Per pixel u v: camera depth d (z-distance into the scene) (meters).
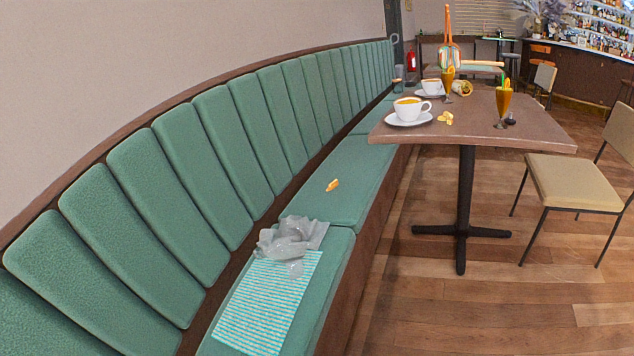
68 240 0.156
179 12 0.373
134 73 0.317
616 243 1.277
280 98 0.851
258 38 0.806
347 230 0.826
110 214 0.266
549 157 1.149
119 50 0.233
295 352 0.514
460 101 0.941
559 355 0.862
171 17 0.353
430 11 4.123
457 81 1.003
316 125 1.190
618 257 1.198
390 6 2.829
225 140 0.618
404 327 1.020
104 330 0.220
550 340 0.917
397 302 1.114
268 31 0.851
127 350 0.272
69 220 0.161
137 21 0.243
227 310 0.583
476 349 0.927
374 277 1.224
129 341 0.284
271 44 0.903
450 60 1.683
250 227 0.782
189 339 0.528
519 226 1.438
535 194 1.667
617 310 0.964
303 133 1.069
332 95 1.278
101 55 0.184
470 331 0.989
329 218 0.877
